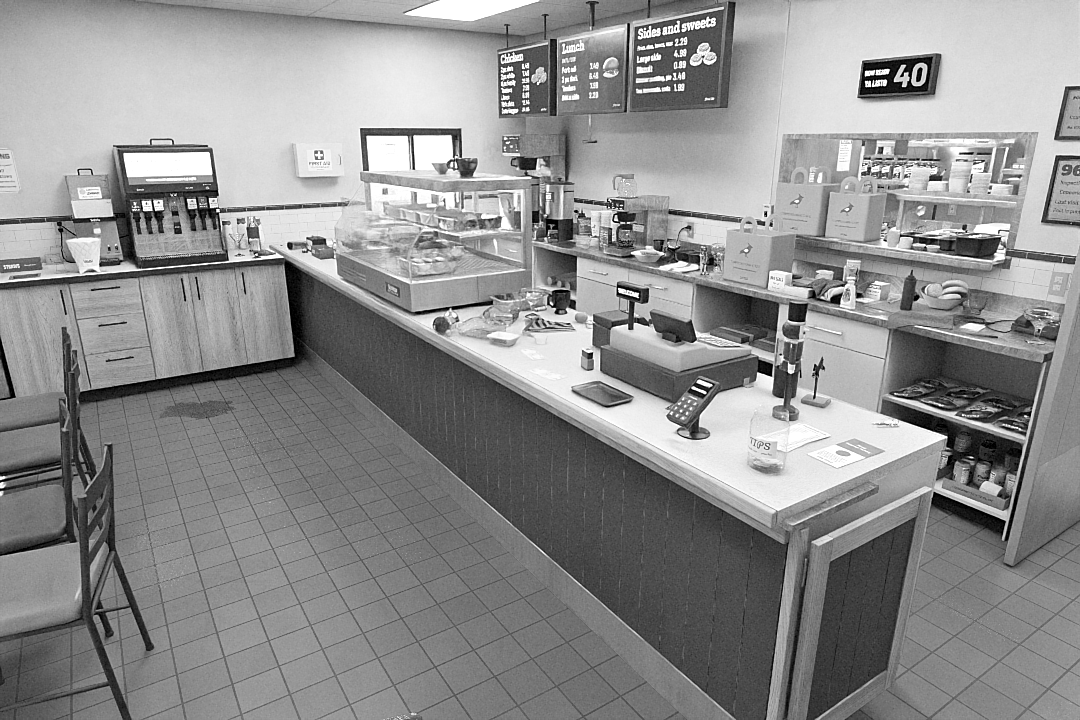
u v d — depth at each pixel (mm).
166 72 5110
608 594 2429
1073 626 2573
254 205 5677
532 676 2340
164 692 2276
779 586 1751
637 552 2240
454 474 3429
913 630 2554
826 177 4798
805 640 1768
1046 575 2873
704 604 2006
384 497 3510
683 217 5268
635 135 5560
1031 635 2527
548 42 5446
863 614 1925
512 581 2842
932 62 3539
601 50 4966
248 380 5216
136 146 4689
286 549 3068
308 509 3398
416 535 3173
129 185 4587
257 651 2457
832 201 4136
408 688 2290
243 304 5132
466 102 6460
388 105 6069
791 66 4276
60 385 4622
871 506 1899
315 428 4349
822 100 4140
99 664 2398
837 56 4014
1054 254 3268
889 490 1933
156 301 4809
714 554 1934
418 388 3639
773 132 4466
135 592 2779
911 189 3835
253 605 2700
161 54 5064
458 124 6473
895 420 2170
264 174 5659
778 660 1803
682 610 2096
